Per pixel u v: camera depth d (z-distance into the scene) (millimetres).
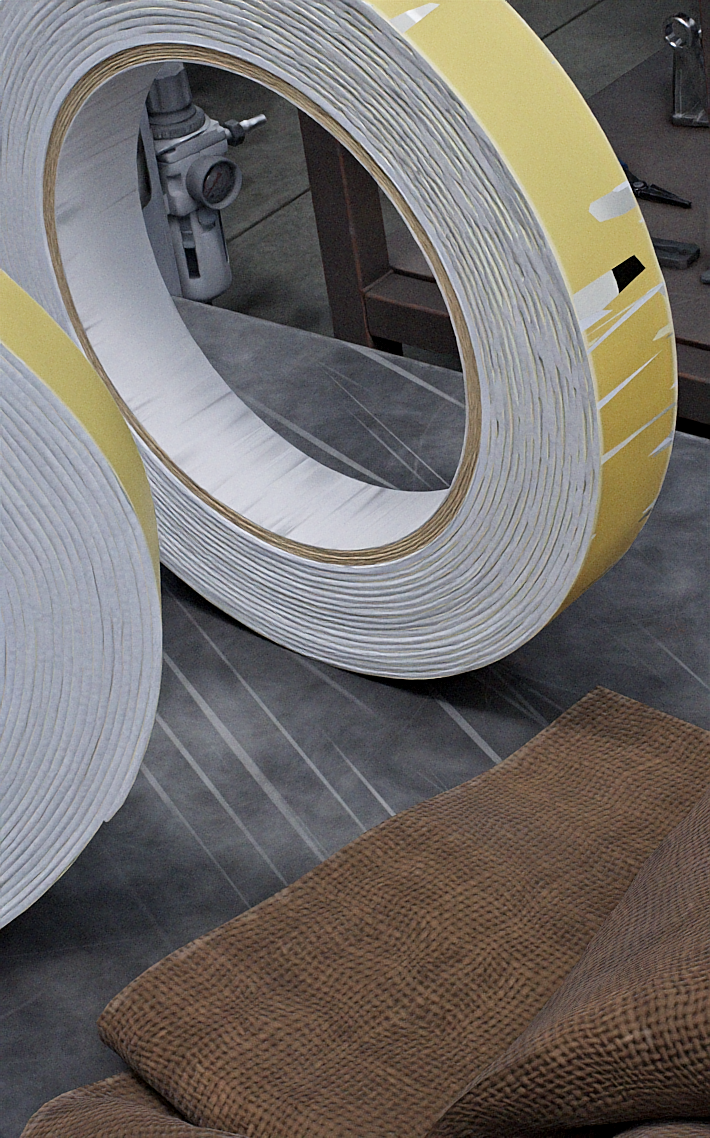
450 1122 275
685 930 283
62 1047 326
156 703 318
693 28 1920
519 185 315
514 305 326
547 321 324
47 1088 320
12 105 372
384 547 368
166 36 343
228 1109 300
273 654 395
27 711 316
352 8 319
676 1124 270
